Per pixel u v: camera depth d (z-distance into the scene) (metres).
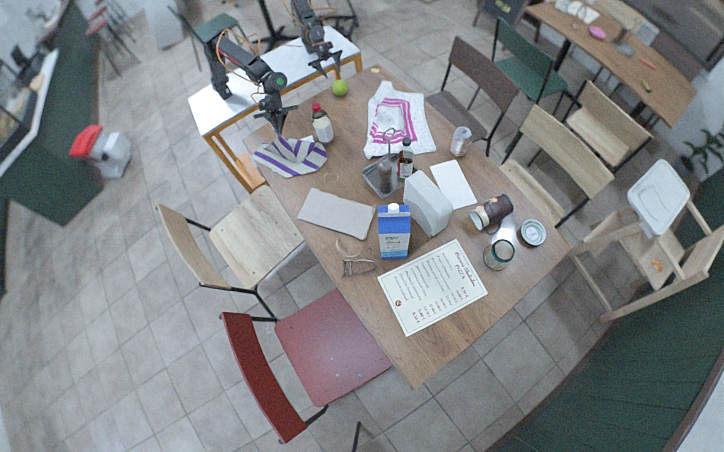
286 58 1.356
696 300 0.916
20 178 1.437
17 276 1.907
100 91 2.779
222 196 2.004
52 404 1.467
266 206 1.427
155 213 2.002
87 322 1.714
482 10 2.376
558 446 0.945
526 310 1.610
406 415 1.458
